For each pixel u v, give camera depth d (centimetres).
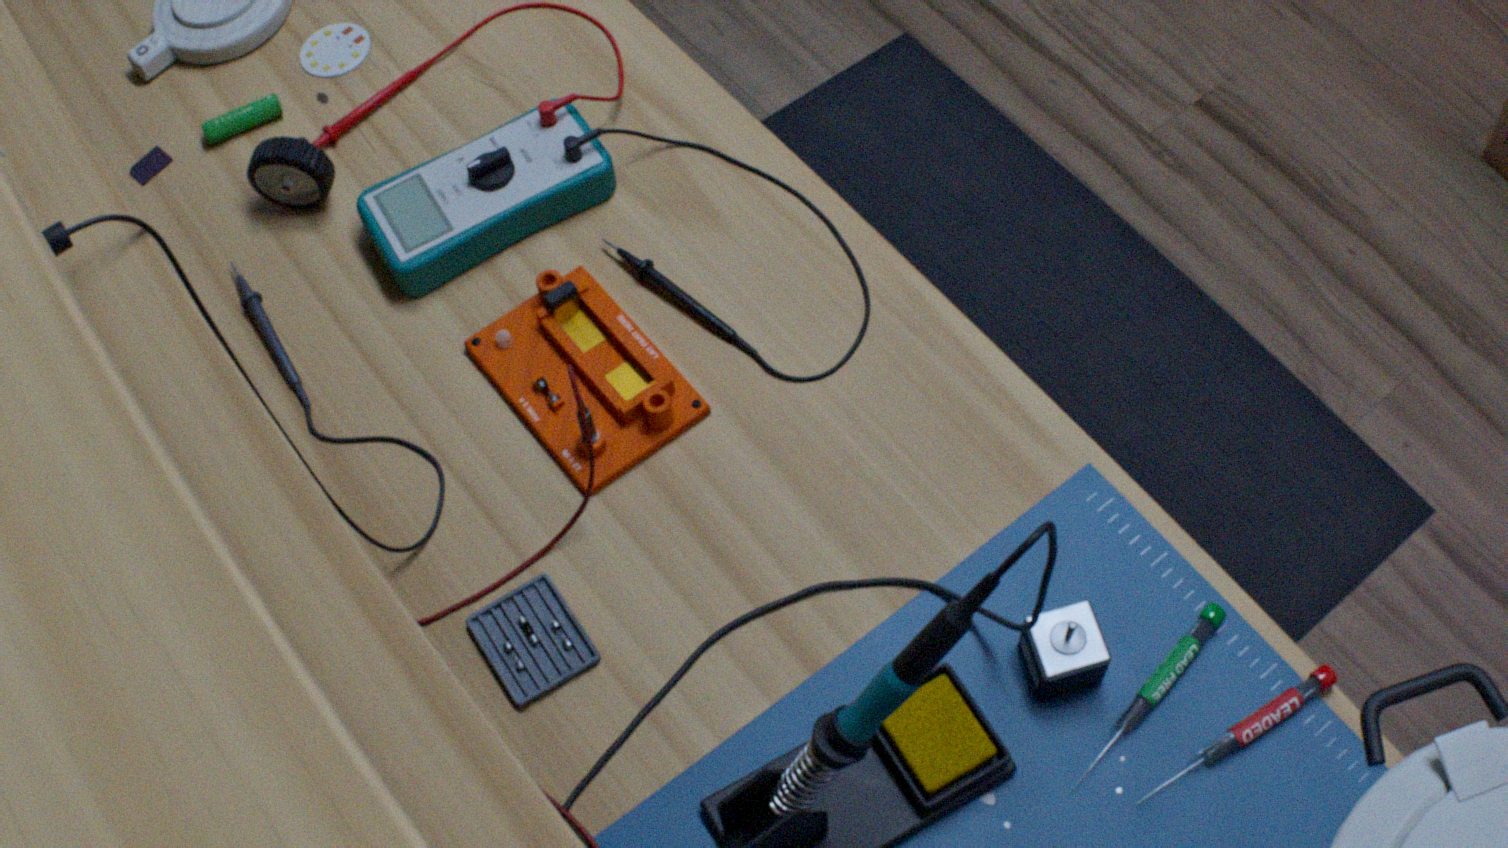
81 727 19.2
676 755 95.3
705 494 103.8
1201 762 92.7
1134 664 96.1
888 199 211.0
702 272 112.3
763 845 85.7
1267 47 222.1
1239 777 92.1
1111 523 100.8
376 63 124.3
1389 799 55.6
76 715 19.3
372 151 119.8
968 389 106.5
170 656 19.6
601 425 105.6
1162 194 209.8
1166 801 91.7
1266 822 90.6
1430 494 185.8
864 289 110.4
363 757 18.9
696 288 111.7
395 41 125.4
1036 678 94.0
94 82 126.1
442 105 121.6
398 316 112.1
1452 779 54.7
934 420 105.5
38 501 20.8
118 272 71.8
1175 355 196.8
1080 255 205.0
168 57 125.0
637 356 106.6
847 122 217.9
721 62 225.3
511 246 114.5
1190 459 189.6
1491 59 219.9
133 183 120.1
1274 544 183.4
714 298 111.2
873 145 215.7
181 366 68.9
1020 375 106.8
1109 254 204.8
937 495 102.8
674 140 117.6
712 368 108.4
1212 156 212.6
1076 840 91.0
